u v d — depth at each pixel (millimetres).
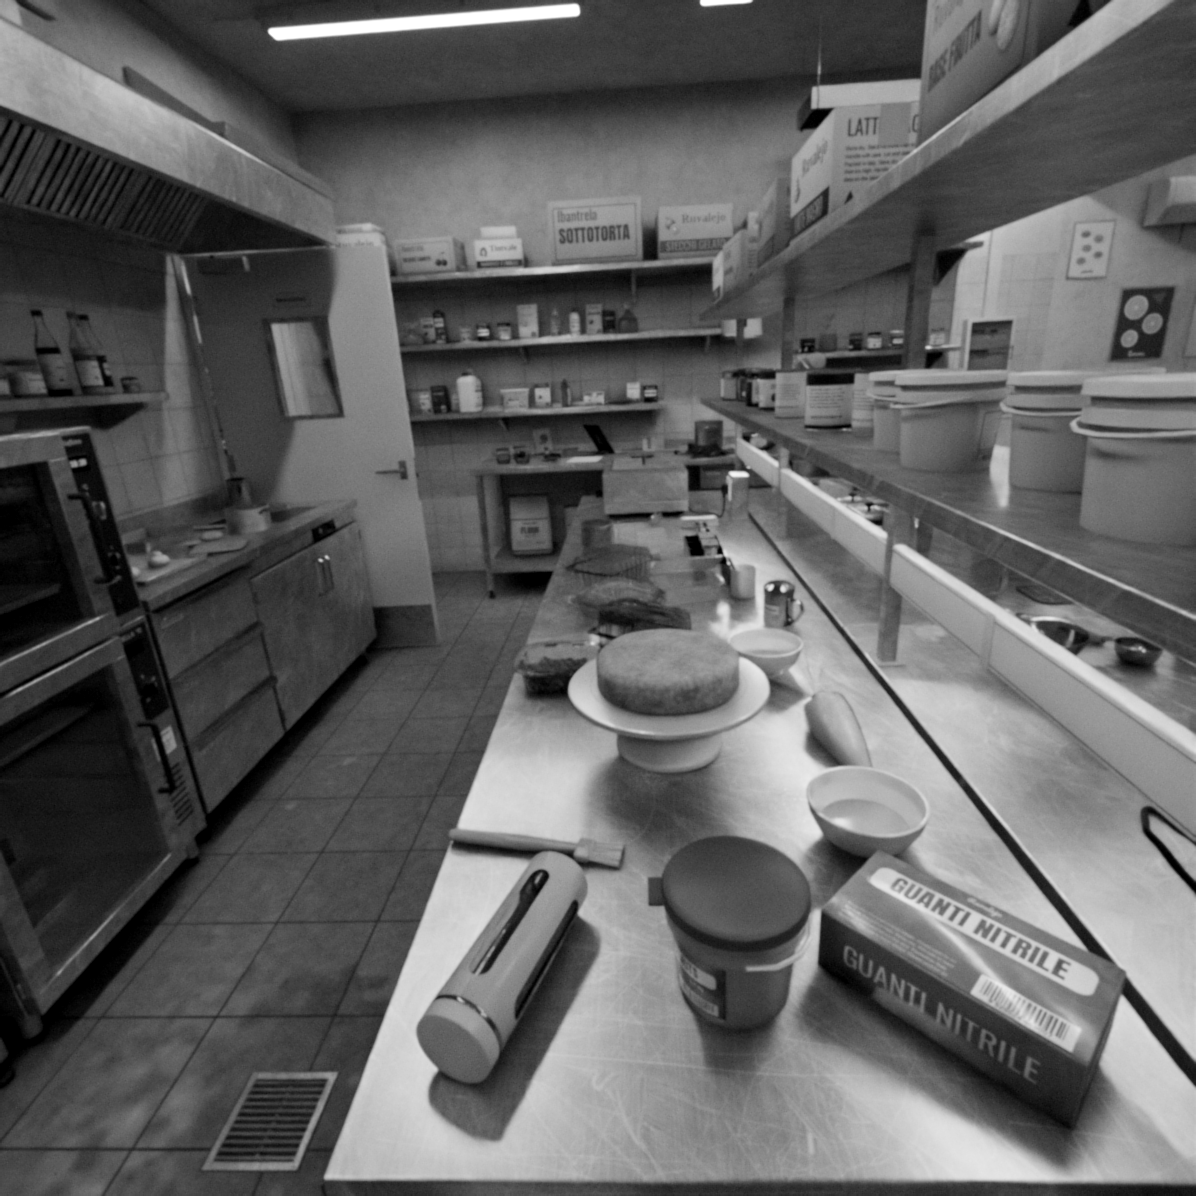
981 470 851
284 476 3586
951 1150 511
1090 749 711
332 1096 1471
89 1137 1415
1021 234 5573
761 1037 604
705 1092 561
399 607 3826
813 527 2405
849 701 1183
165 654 2068
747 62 4008
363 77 3932
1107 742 685
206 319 3334
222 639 2352
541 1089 571
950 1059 577
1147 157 678
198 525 3034
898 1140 520
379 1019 1642
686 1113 546
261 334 3356
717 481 4365
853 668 1306
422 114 4373
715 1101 554
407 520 3664
